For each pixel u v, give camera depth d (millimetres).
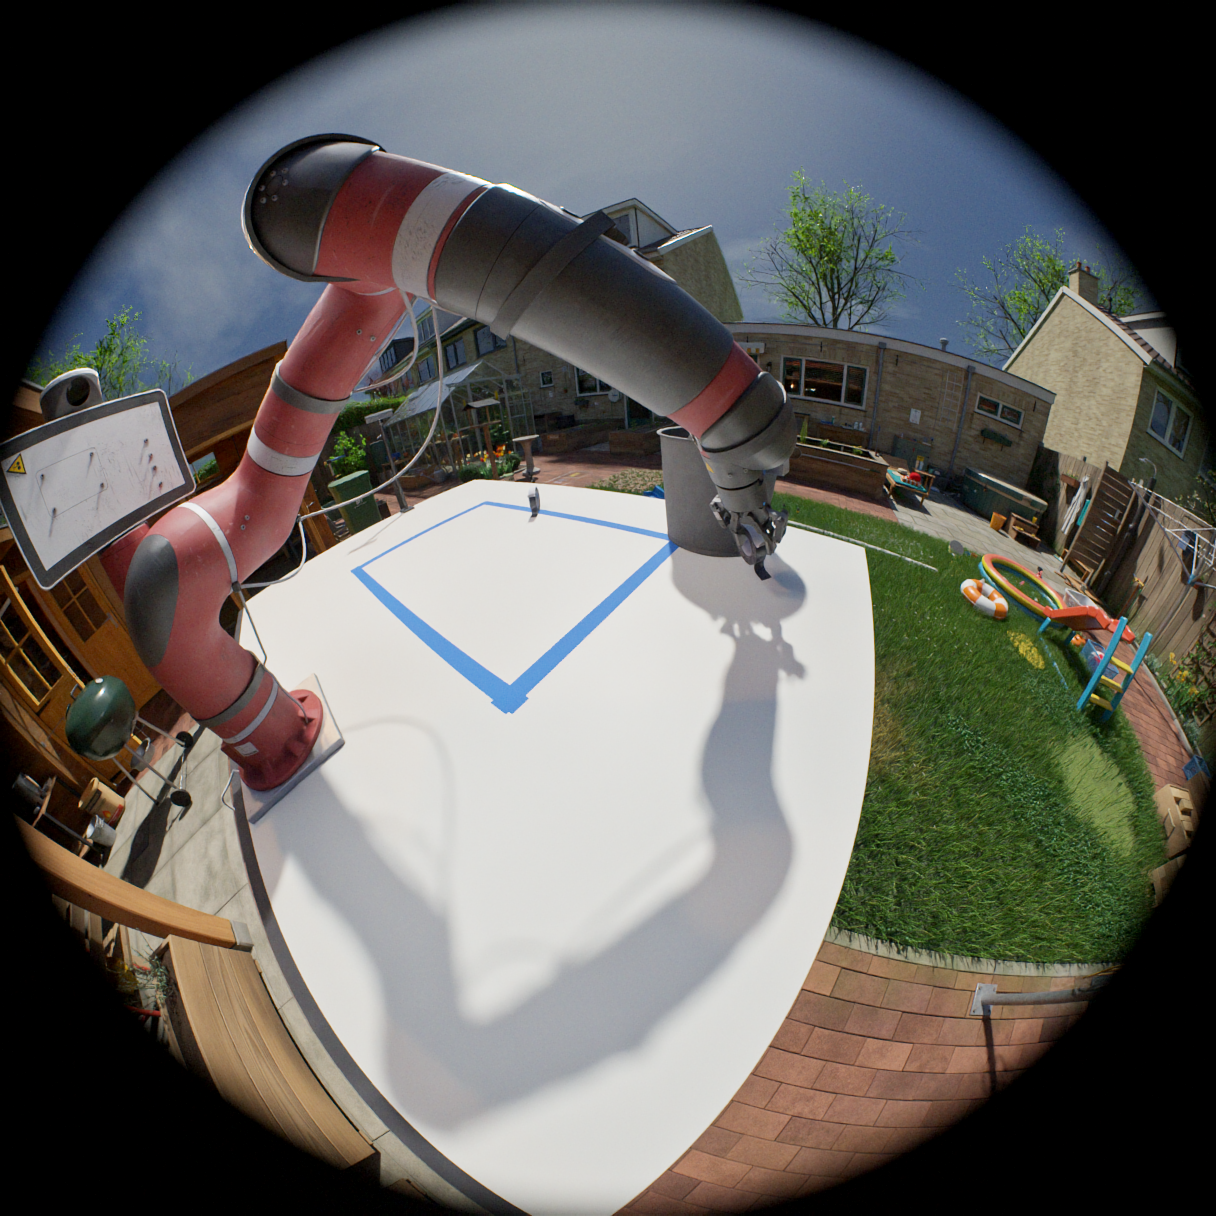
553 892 230
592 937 193
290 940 125
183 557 149
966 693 1045
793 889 203
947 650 1347
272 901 153
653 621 544
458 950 173
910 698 1119
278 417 206
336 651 532
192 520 159
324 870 210
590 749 364
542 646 515
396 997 118
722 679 431
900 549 2347
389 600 671
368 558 902
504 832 281
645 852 260
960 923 343
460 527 999
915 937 377
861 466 3498
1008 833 469
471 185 67
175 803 594
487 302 123
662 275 127
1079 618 771
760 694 402
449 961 162
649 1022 122
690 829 275
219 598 207
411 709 418
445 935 184
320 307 162
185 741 962
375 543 1008
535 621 568
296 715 344
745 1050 85
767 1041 87
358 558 917
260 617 681
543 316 134
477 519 1041
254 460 221
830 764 303
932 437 4218
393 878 224
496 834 279
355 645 545
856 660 422
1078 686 723
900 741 1008
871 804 828
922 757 902
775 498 3355
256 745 265
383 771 332
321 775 314
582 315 133
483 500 1225
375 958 146
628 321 137
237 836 686
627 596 607
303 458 267
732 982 143
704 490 610
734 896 211
